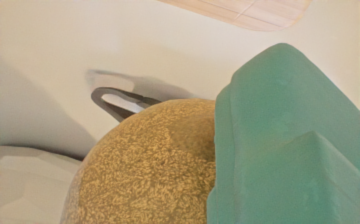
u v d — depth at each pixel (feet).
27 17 0.901
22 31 0.930
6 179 1.154
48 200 1.130
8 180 1.153
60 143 1.182
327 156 0.290
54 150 1.210
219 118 0.355
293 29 0.804
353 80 0.858
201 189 0.377
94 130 1.116
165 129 0.410
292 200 0.278
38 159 1.166
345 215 0.271
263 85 0.344
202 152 0.390
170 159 0.386
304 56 0.380
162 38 0.875
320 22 0.784
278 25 0.684
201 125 0.405
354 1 0.743
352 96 0.886
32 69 1.005
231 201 0.308
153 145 0.399
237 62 0.881
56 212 1.120
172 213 0.369
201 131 0.401
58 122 1.121
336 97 0.378
